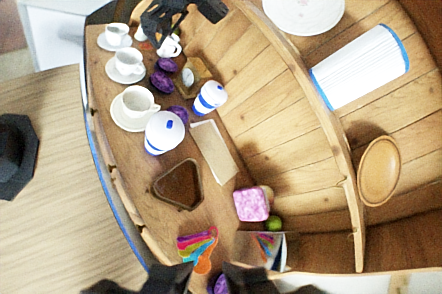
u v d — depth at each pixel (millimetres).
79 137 279
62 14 325
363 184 251
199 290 334
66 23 378
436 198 118
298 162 446
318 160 396
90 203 255
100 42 385
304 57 329
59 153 240
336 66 207
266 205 406
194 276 346
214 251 409
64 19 354
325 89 238
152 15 202
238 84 507
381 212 265
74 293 148
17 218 131
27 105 197
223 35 468
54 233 181
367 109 256
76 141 273
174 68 529
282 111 433
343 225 371
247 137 559
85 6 382
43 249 149
